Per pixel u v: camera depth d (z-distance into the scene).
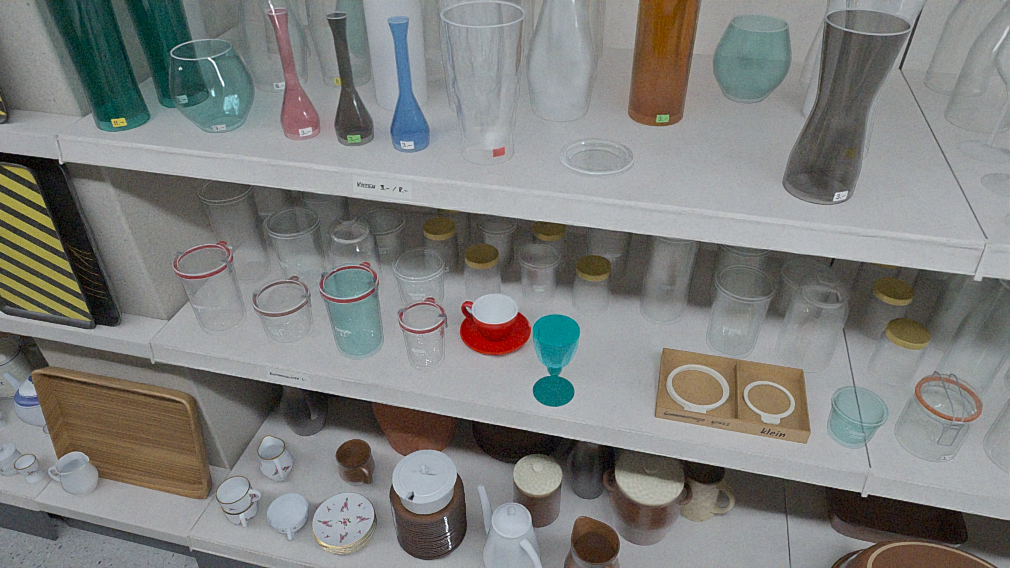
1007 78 1.224
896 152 1.015
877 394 1.242
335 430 1.824
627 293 1.473
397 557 1.540
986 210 0.890
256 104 1.173
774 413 1.206
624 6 1.314
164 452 1.664
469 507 1.638
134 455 1.696
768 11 1.258
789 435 1.153
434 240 1.635
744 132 1.071
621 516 1.496
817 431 1.178
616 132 1.076
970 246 0.838
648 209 0.914
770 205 0.905
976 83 1.208
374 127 1.099
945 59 1.236
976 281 1.482
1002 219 0.874
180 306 1.465
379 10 1.044
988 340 1.348
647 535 1.503
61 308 1.403
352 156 1.024
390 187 0.992
